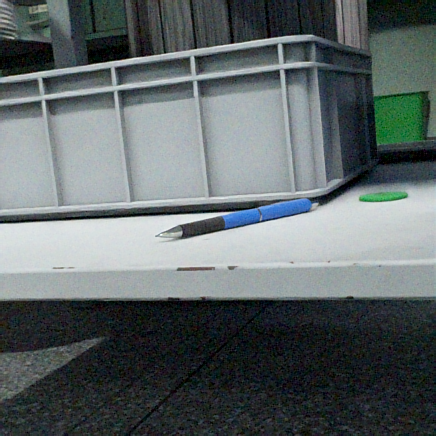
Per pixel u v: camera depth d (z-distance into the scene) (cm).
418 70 266.0
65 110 61.6
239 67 55.4
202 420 66.4
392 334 85.2
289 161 54.3
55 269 40.9
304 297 35.6
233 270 36.7
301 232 44.1
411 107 242.7
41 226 60.8
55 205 62.6
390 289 33.9
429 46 263.3
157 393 74.2
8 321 110.4
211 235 46.6
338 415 64.4
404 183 64.5
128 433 65.1
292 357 80.9
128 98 59.3
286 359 80.4
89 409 71.8
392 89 270.5
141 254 42.3
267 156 55.7
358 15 158.2
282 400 69.0
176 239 46.5
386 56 269.4
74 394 76.4
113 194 61.2
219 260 38.0
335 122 61.0
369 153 78.7
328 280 35.0
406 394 67.4
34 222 64.2
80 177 62.1
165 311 106.6
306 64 53.4
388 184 65.0
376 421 62.4
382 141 249.0
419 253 34.6
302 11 116.3
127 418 68.6
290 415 65.4
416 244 36.8
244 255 38.7
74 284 40.4
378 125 248.0
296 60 53.9
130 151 60.0
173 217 57.6
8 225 64.0
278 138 55.1
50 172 63.2
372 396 67.8
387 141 248.4
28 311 115.5
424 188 59.4
